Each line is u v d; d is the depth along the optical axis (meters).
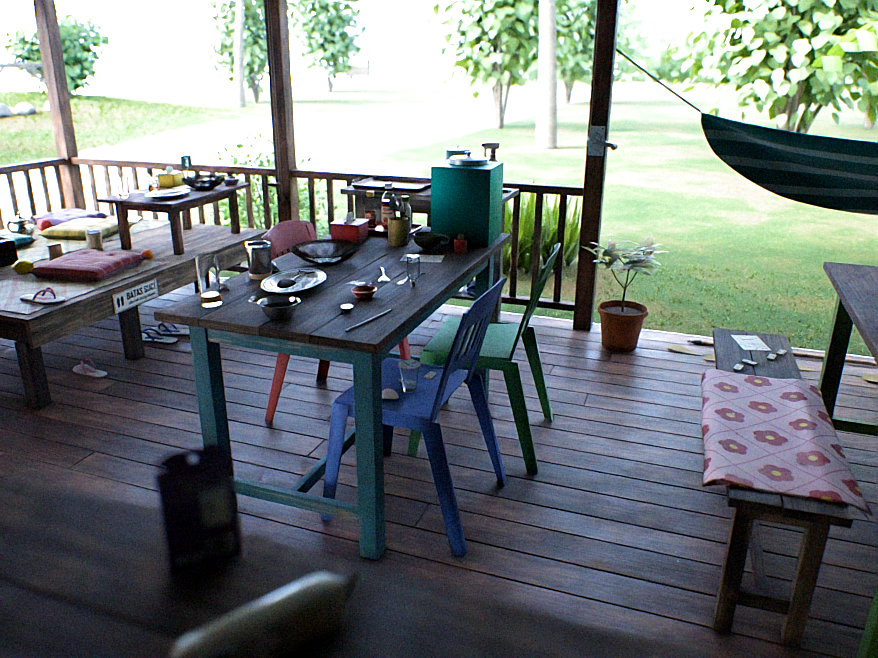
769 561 2.124
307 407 3.076
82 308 3.140
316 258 2.406
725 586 1.813
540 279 2.384
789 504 1.648
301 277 2.314
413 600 0.673
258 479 2.536
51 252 3.657
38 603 0.662
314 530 2.260
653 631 1.856
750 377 2.326
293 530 2.257
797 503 1.651
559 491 2.477
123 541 0.752
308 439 2.812
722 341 2.641
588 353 3.679
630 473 2.589
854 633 1.846
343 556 2.139
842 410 3.076
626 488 2.496
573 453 2.723
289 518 2.319
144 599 0.670
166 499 0.671
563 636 0.631
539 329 4.013
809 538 1.698
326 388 3.260
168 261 3.749
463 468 2.617
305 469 2.602
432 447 2.090
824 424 2.019
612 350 3.709
